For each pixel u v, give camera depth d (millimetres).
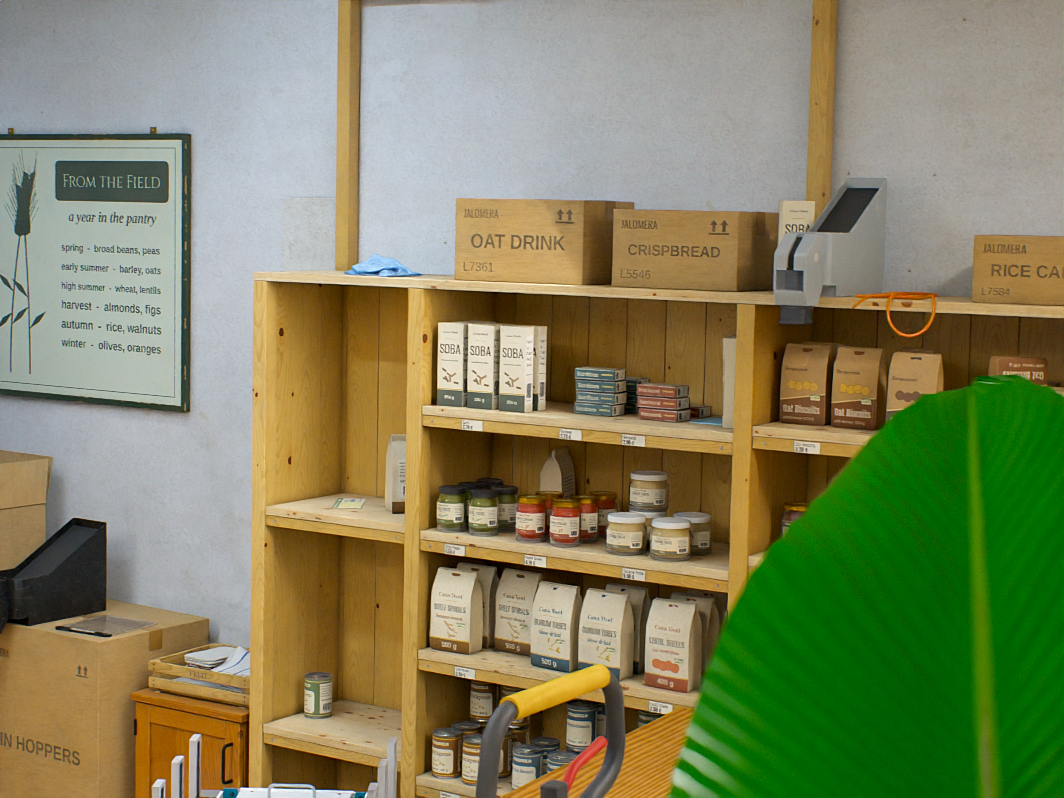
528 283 4549
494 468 4997
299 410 5108
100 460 5843
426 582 4768
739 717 529
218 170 5507
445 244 5092
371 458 5216
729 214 4279
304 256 5347
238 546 5562
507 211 4580
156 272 5636
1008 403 600
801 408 4255
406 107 5131
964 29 4284
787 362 4271
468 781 4716
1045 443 580
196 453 5627
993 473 581
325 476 5220
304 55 5308
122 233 5700
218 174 5508
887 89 4391
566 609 4544
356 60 5188
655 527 4402
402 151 5148
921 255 4373
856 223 4171
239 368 5514
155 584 5752
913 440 597
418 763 4793
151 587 5761
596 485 4831
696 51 4649
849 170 4454
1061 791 503
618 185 4792
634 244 4404
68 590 5524
